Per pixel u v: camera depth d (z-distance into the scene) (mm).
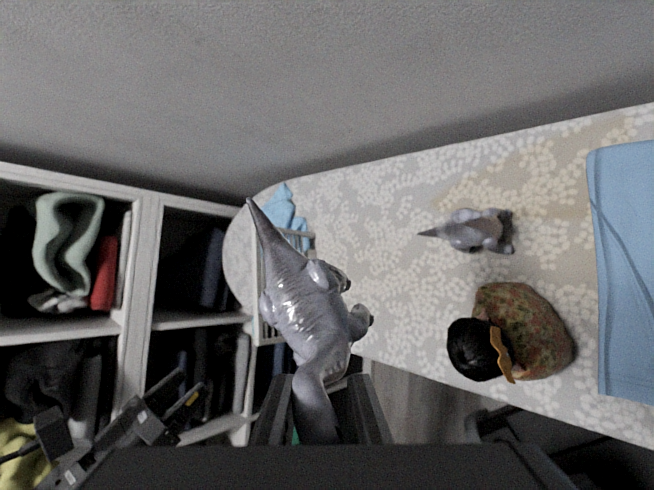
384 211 550
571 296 359
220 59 357
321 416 102
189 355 939
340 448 65
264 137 580
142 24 309
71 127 592
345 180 621
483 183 439
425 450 65
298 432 103
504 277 409
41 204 696
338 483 57
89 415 750
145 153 722
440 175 484
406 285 507
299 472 59
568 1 251
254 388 1301
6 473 612
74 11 297
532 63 327
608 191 324
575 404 347
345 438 1464
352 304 579
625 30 275
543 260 381
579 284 355
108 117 536
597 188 331
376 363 1580
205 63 366
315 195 679
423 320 481
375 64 347
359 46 320
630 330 303
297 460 62
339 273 203
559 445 902
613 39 287
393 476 58
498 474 59
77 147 711
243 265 853
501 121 456
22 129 620
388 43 313
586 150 362
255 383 1354
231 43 328
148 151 706
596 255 329
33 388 695
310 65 357
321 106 450
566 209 370
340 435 101
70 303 744
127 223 811
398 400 1476
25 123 587
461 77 360
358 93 409
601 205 327
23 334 665
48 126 595
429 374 465
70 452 348
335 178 641
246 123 524
